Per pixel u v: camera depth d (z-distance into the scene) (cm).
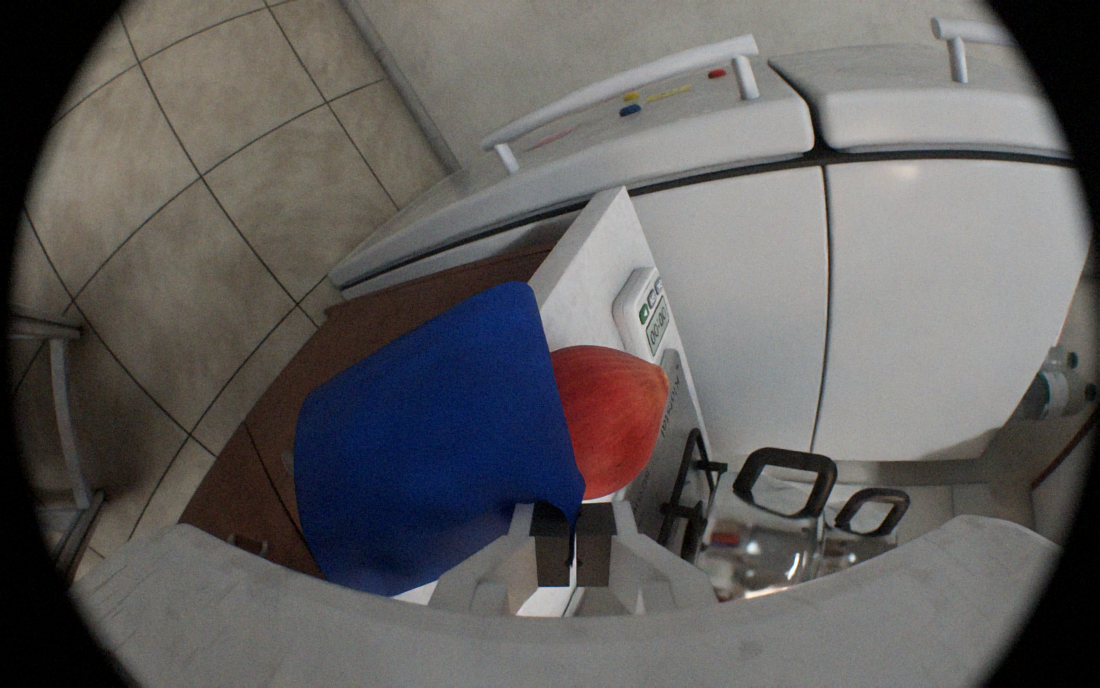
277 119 67.8
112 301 37.7
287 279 76.5
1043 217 10.2
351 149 88.4
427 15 73.7
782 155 25.5
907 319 27.6
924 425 34.7
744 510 29.6
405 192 105.5
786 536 26.3
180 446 51.3
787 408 47.0
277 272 74.1
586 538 7.4
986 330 21.2
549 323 20.6
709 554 28.7
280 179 72.0
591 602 22.1
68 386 23.8
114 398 37.8
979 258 18.1
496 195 42.1
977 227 16.7
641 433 13.5
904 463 44.9
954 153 14.8
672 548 34.5
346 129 86.0
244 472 36.1
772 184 27.0
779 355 40.9
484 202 43.7
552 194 38.8
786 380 43.2
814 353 37.8
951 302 22.9
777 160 26.0
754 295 36.6
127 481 37.6
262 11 52.8
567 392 13.2
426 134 108.8
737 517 29.4
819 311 33.6
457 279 43.9
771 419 50.4
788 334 38.0
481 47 78.7
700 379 51.2
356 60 83.8
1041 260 12.2
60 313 25.2
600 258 25.7
